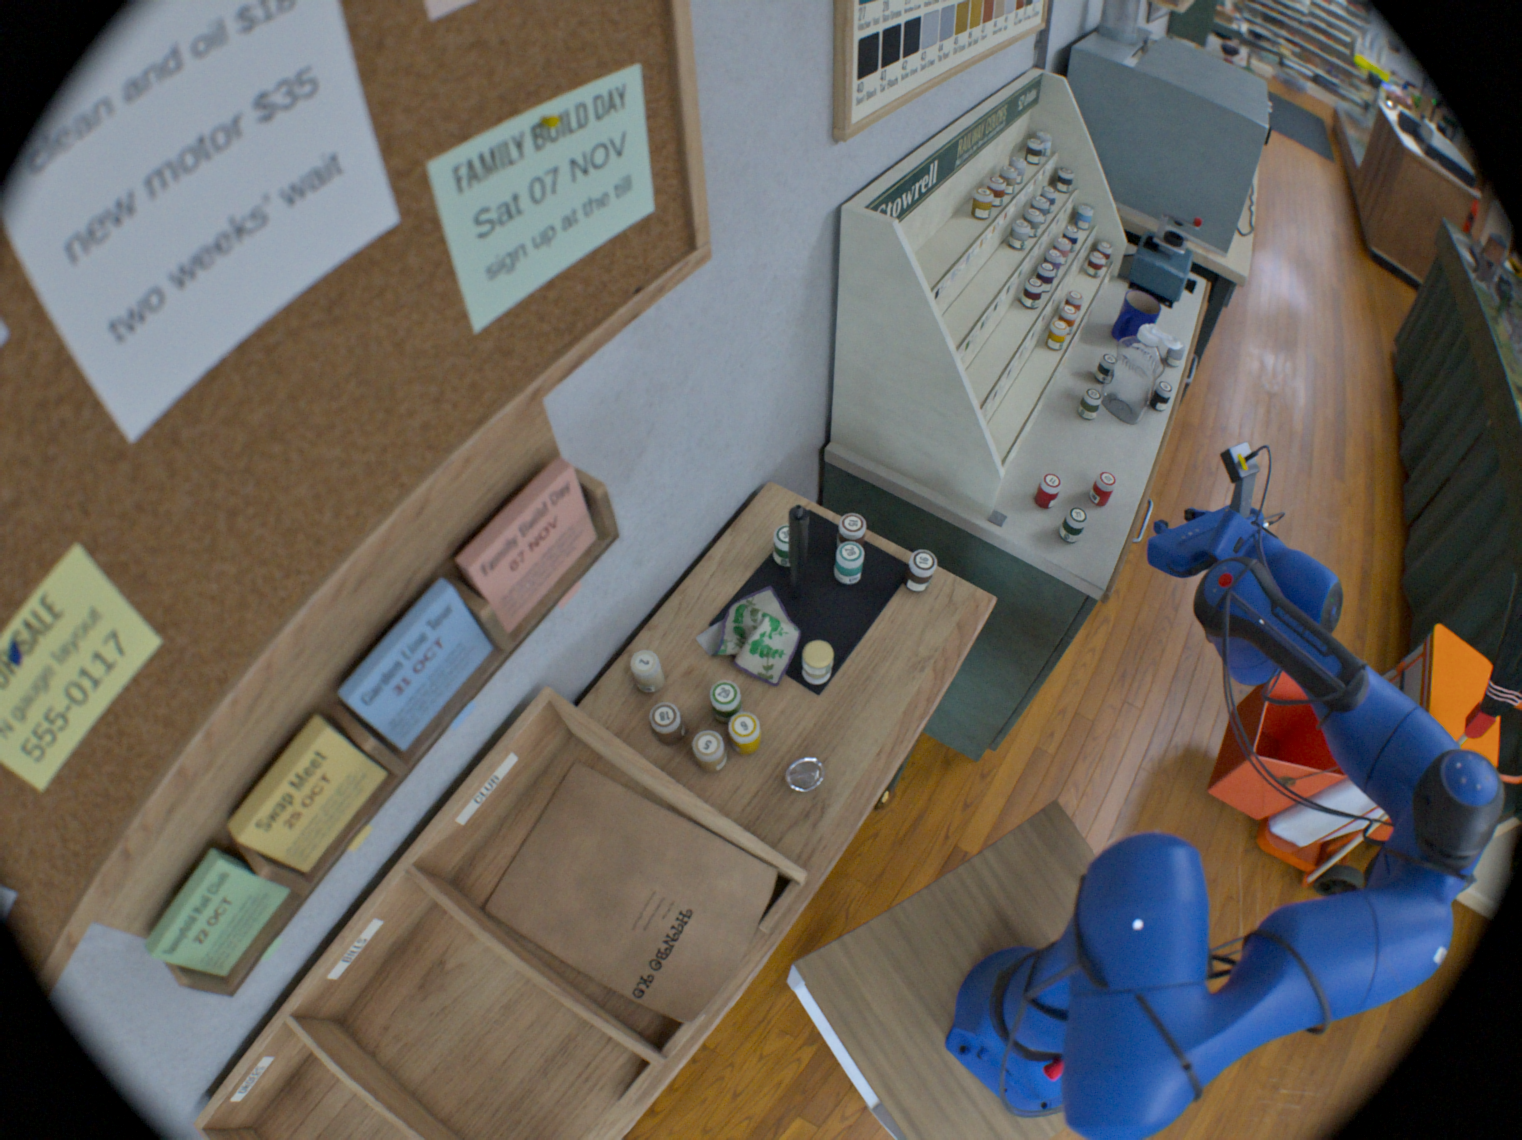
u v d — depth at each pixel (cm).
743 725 82.3
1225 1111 111.0
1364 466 221.9
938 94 97.1
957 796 168.7
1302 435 231.1
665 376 76.2
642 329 68.9
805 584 98.2
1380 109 294.0
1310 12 486.7
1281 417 236.4
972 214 118.9
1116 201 158.1
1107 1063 37.1
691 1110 128.6
